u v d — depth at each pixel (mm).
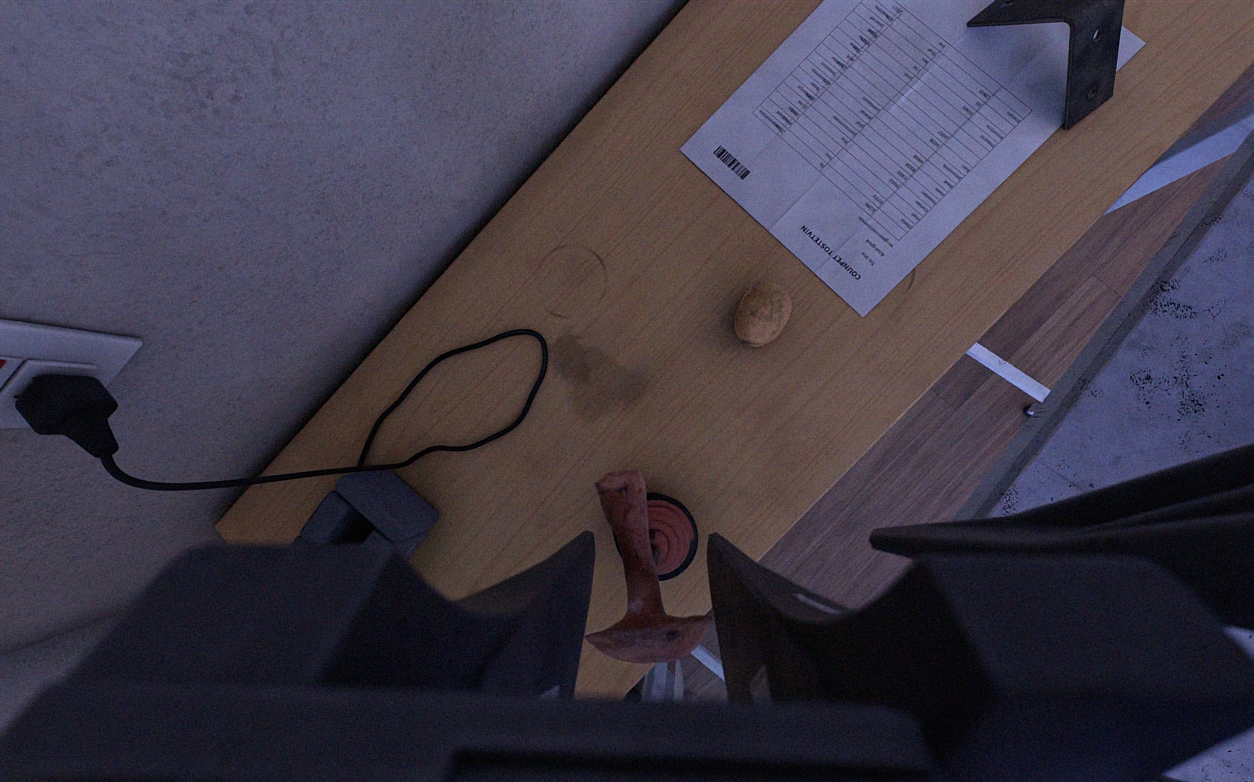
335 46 251
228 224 276
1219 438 342
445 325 434
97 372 274
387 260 394
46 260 225
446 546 424
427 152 345
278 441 460
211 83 223
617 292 416
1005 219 378
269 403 412
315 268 345
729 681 117
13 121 186
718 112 411
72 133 200
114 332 272
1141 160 368
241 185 266
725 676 122
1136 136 369
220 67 221
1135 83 371
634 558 144
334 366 442
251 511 450
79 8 178
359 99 280
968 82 386
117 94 202
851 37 400
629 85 423
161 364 308
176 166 236
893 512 1180
